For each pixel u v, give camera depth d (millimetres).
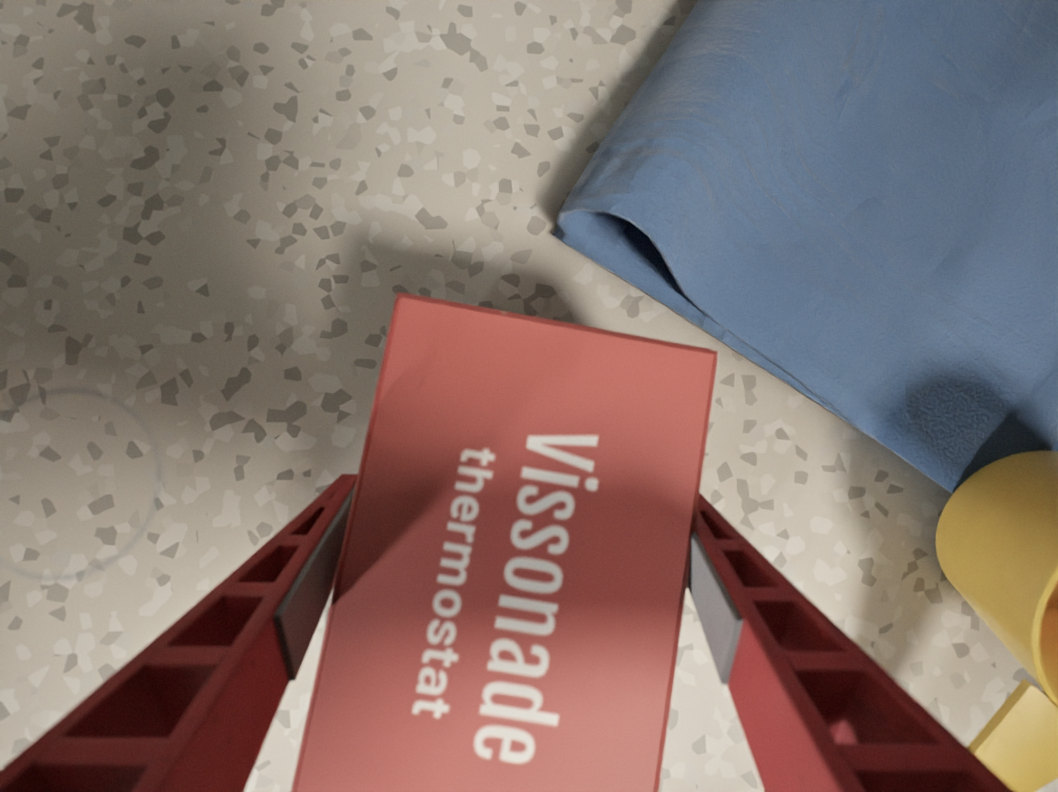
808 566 152
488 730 86
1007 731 117
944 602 152
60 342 150
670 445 92
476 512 90
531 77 165
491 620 88
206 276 154
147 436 148
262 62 162
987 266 157
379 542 89
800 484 154
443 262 157
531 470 91
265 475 148
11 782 50
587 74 166
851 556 152
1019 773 119
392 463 90
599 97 165
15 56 159
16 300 151
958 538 138
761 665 67
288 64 162
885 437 149
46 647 141
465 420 92
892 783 53
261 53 162
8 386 148
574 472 91
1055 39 166
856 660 65
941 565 149
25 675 140
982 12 164
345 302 154
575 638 89
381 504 89
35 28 160
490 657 88
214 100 160
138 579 144
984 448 151
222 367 151
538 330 94
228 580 78
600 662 88
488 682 87
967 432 151
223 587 76
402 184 159
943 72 164
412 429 91
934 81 164
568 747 87
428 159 160
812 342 150
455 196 159
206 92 160
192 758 54
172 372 150
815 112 153
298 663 78
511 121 163
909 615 151
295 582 78
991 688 150
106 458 147
